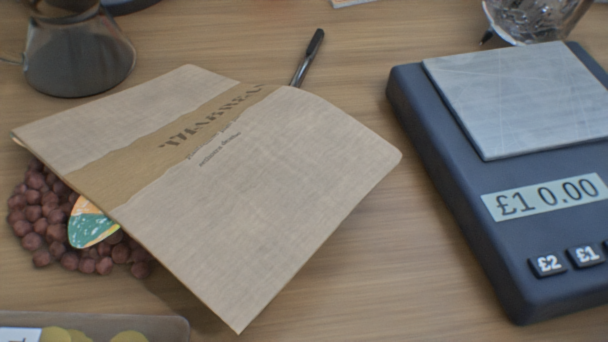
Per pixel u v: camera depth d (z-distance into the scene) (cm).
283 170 34.4
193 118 39.9
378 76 48.7
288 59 49.4
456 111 40.8
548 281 32.8
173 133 38.5
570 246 34.5
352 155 35.4
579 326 34.6
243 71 48.0
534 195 36.8
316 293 35.0
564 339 34.0
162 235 31.6
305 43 51.0
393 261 36.8
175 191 33.6
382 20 54.0
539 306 32.2
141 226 31.9
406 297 35.2
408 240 37.9
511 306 33.8
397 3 56.0
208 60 48.6
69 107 44.0
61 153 36.6
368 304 34.7
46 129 38.5
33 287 34.1
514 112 41.0
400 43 51.8
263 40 50.9
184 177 34.3
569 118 41.0
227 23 52.2
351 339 33.2
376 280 35.8
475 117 40.5
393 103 45.2
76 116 40.1
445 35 53.1
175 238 31.6
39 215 36.4
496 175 37.8
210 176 34.1
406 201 40.1
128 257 35.1
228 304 30.0
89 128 39.0
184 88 43.7
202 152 35.7
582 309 34.6
